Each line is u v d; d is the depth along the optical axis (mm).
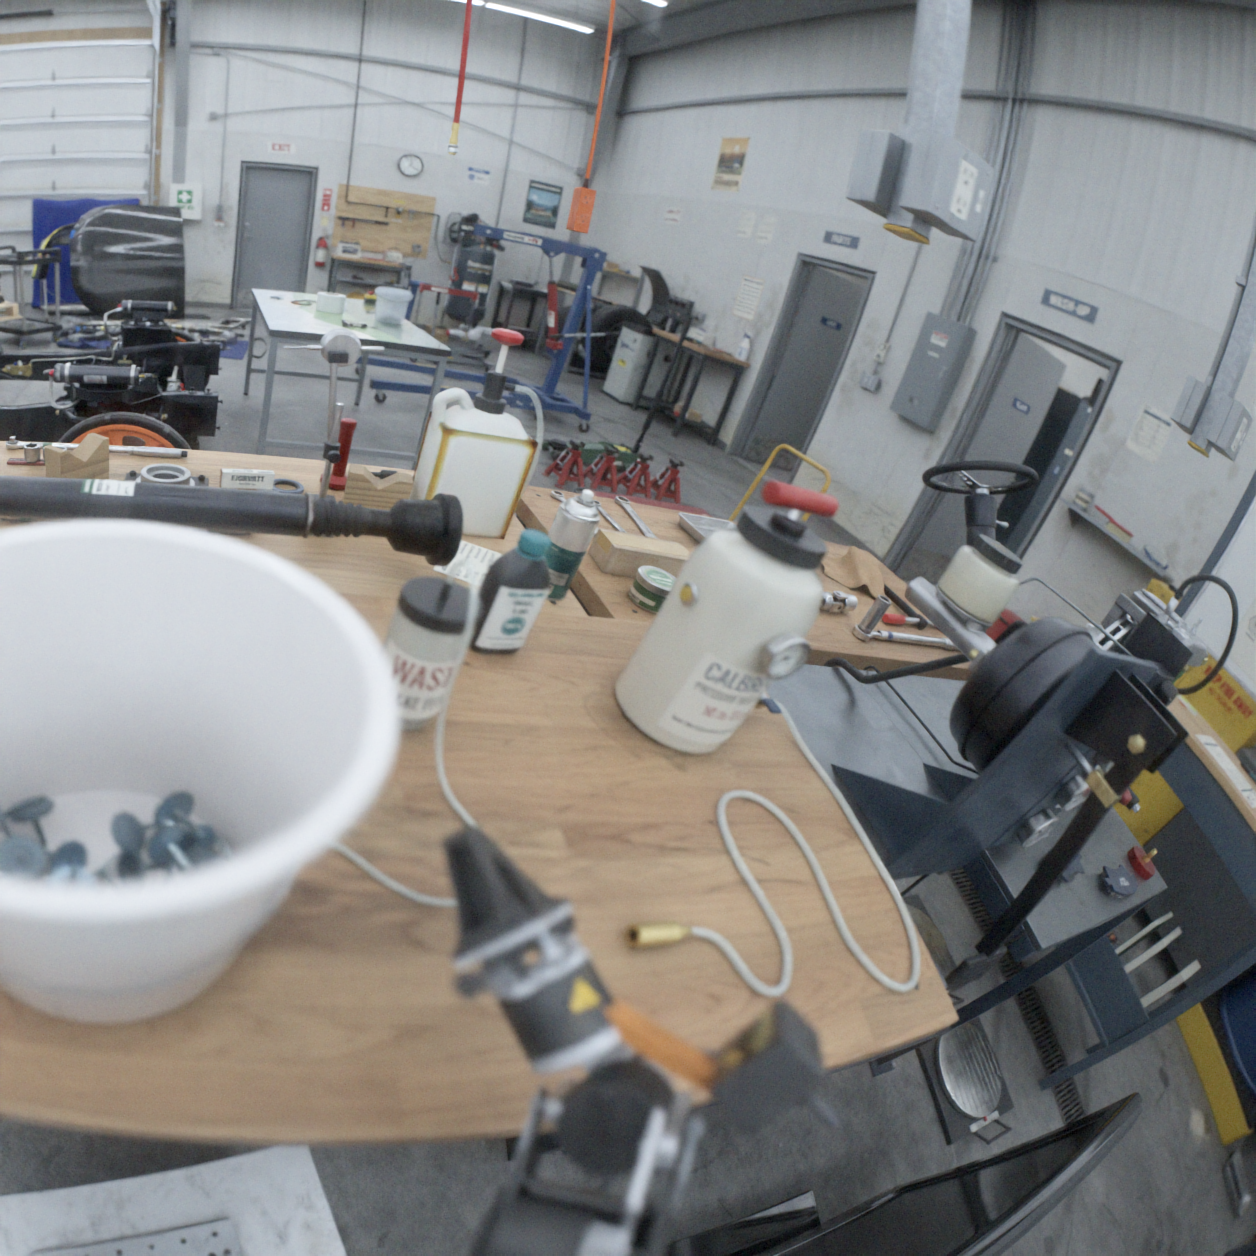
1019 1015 740
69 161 6578
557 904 309
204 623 429
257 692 423
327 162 6354
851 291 3271
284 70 5656
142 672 472
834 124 2465
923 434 2494
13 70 5813
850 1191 607
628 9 3682
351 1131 326
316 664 363
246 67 5680
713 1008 360
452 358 5905
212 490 876
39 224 6885
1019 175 1211
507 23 4781
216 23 5342
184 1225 539
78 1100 346
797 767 560
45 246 6084
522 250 6664
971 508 976
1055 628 335
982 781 381
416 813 539
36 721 488
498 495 1005
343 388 4768
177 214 6332
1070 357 1768
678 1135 189
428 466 1022
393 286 6920
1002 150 1229
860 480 3095
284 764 410
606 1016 248
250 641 412
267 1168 594
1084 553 1418
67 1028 387
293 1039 381
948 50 208
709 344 4578
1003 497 2325
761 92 3047
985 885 448
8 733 478
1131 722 230
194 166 6574
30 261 5075
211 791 505
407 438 3885
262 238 7172
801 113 2732
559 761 585
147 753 521
